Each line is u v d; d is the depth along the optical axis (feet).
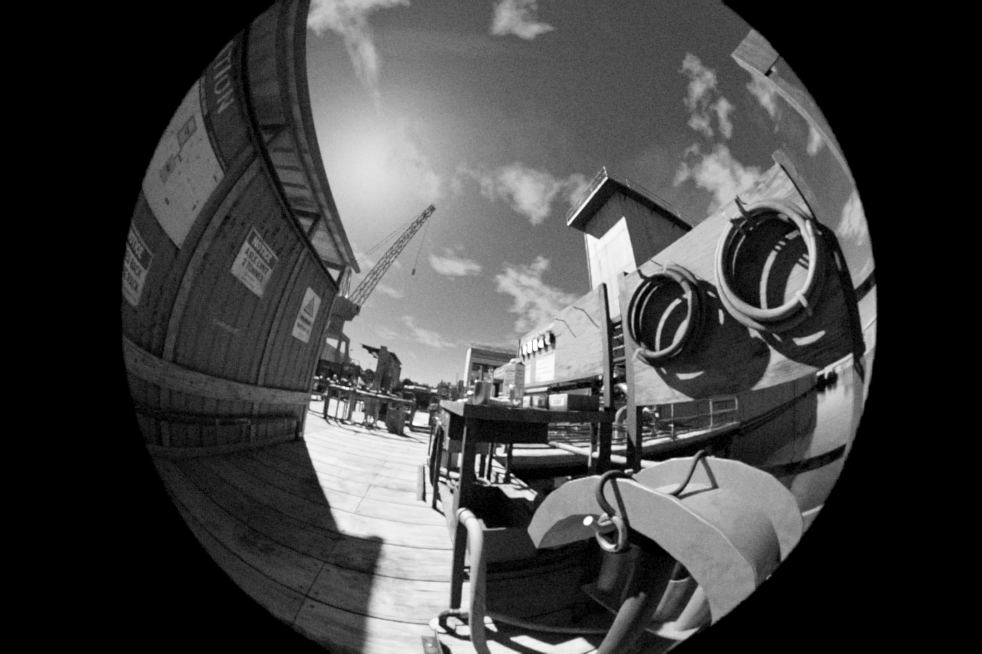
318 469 5.157
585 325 4.088
